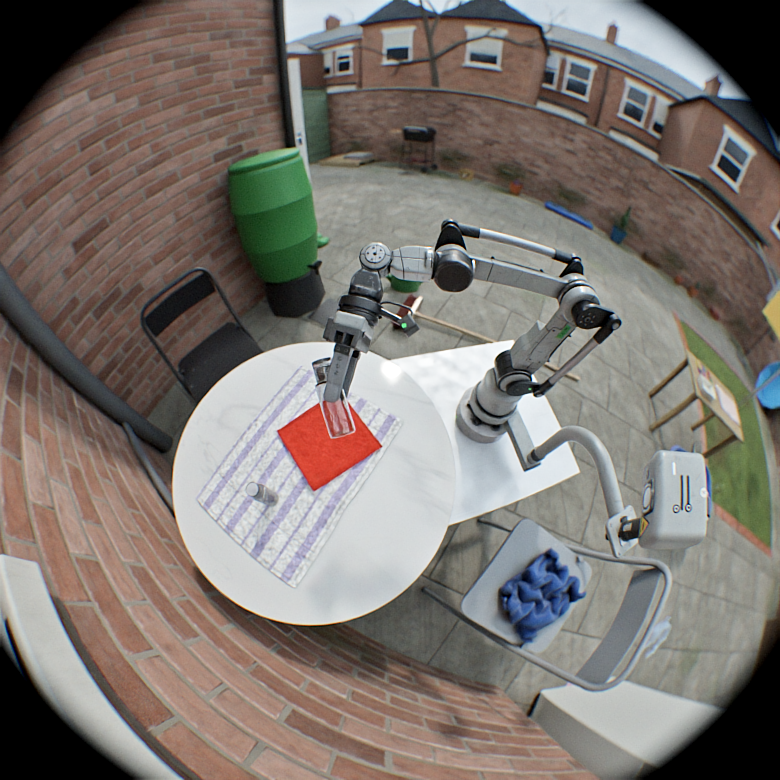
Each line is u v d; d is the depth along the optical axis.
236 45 0.432
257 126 0.999
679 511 0.127
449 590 0.981
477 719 0.375
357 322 0.302
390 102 3.330
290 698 0.276
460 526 1.140
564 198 3.391
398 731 0.272
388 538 0.492
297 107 1.616
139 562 0.363
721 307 2.323
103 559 0.258
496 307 1.914
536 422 0.668
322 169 4.239
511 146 3.163
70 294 0.614
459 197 3.256
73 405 0.560
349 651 0.644
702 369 1.035
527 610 0.533
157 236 0.947
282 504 0.516
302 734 0.183
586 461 1.286
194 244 1.190
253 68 0.639
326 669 0.463
